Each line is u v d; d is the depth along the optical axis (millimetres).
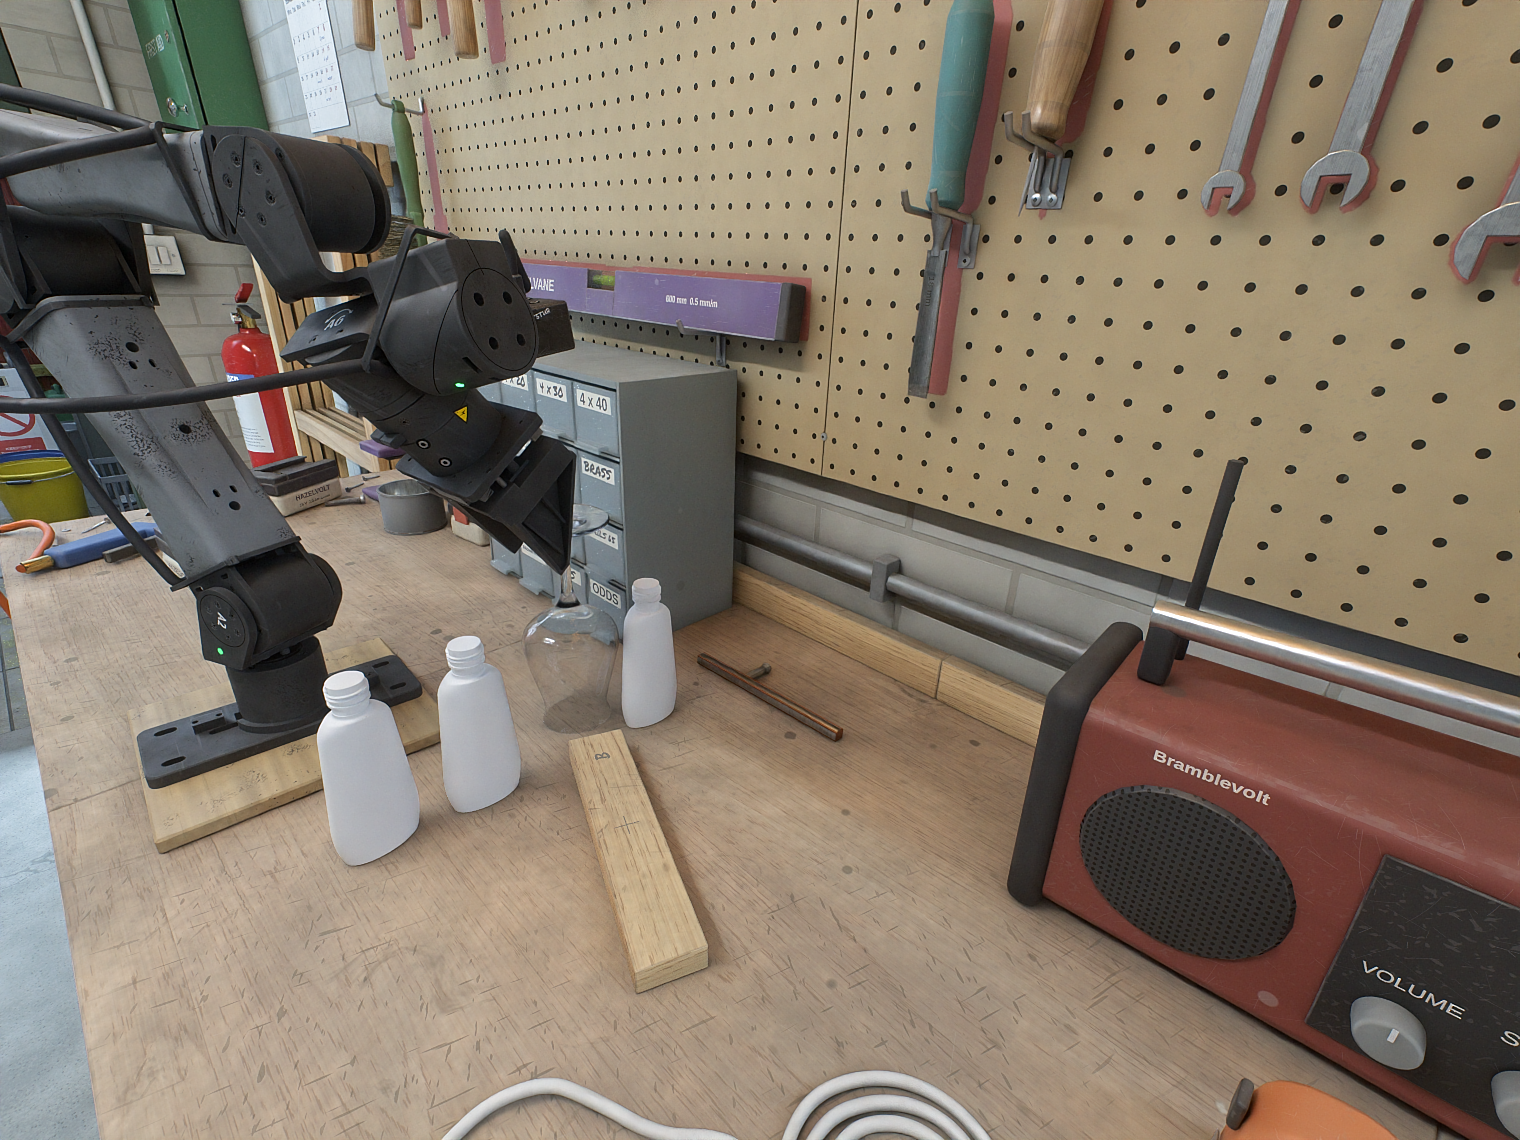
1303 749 370
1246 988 386
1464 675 427
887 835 519
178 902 448
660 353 824
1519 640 389
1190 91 422
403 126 1024
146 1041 372
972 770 590
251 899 451
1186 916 393
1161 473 487
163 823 490
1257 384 437
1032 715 612
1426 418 390
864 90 562
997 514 580
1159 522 496
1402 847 321
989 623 617
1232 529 467
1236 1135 317
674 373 690
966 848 511
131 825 504
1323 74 382
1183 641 446
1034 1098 361
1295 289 413
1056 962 431
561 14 784
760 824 524
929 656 673
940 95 483
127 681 662
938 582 669
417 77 1035
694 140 699
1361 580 428
